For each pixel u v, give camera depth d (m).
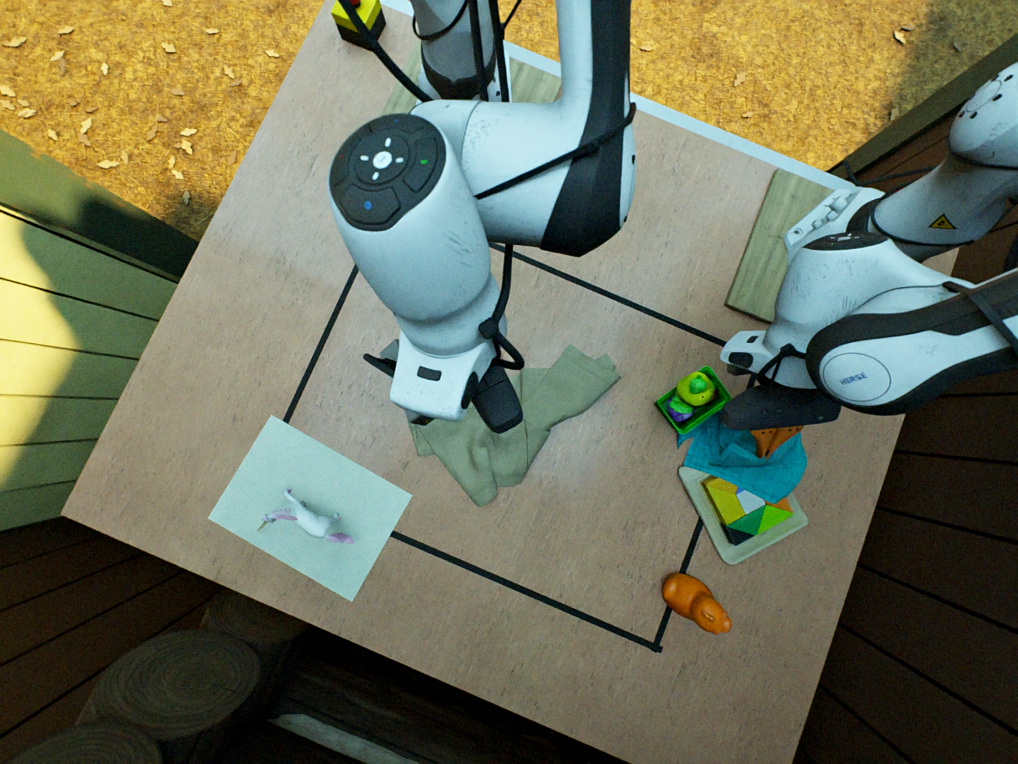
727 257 0.746
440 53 0.564
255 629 0.737
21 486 1.039
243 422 0.701
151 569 1.118
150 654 0.606
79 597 0.937
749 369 0.530
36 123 1.558
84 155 1.551
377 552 0.686
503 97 0.318
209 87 1.586
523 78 0.755
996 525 0.666
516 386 0.714
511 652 0.677
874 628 0.776
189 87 1.584
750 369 0.529
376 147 0.207
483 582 0.686
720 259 0.745
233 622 0.732
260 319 0.717
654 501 0.704
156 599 1.024
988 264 0.849
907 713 0.676
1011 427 0.700
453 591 0.683
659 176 0.757
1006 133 0.390
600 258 0.740
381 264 0.220
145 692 0.550
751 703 0.678
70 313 0.984
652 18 1.654
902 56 1.663
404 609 0.679
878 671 0.740
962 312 0.291
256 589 0.677
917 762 0.640
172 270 1.182
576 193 0.244
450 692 1.039
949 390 0.821
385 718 0.836
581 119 0.230
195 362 0.708
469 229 0.229
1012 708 0.569
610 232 0.274
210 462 0.693
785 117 1.628
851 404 0.367
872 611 0.791
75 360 1.040
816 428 0.721
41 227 0.896
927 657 0.682
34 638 0.804
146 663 0.590
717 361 0.728
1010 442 0.693
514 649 0.677
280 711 0.793
